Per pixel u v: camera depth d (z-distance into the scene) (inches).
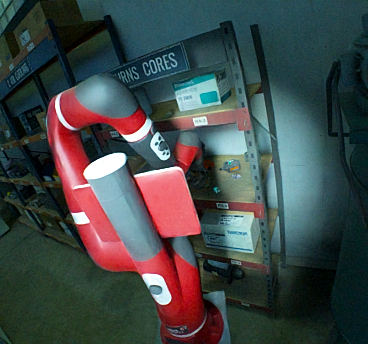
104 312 70.63
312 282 58.73
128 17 50.94
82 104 18.55
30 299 82.96
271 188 57.31
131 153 76.86
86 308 73.71
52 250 112.24
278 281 63.30
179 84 36.96
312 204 53.52
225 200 40.61
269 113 45.28
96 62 63.37
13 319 73.98
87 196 18.28
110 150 50.47
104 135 47.45
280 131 48.55
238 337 52.29
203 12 42.72
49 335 65.32
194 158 35.34
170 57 31.03
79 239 93.91
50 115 19.97
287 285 61.03
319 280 58.36
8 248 126.21
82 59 65.34
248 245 46.92
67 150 21.22
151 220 17.71
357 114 20.82
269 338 49.33
